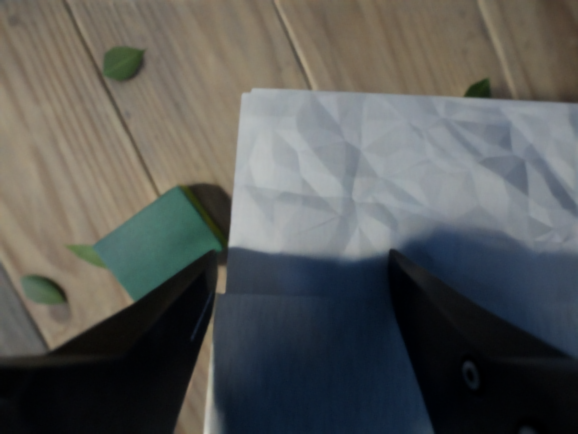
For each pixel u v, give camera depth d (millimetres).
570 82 285
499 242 129
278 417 111
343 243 128
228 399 112
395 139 140
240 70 279
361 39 278
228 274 126
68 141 283
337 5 275
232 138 285
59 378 56
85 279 297
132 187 289
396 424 111
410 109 144
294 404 112
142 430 81
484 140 141
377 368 115
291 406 112
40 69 276
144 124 283
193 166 288
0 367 51
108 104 281
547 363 59
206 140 285
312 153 138
